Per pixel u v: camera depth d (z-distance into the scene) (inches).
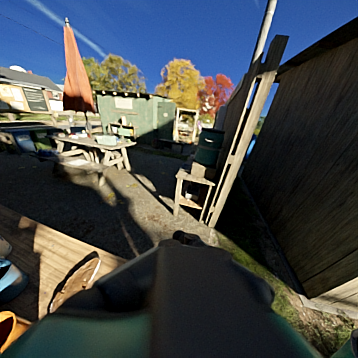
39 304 10.21
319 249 38.34
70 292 11.13
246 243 56.39
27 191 68.04
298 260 45.00
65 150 141.86
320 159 45.44
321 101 49.29
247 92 34.19
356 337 10.16
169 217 65.99
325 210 39.59
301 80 64.97
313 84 55.32
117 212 64.01
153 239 52.71
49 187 74.53
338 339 29.20
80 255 14.79
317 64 54.26
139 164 130.26
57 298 10.53
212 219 60.10
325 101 47.25
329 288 32.42
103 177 84.80
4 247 12.74
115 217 60.76
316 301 36.45
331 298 33.81
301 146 56.82
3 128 107.01
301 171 53.86
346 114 37.99
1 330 7.70
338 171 37.84
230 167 44.73
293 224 51.76
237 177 133.13
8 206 56.00
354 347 9.52
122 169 113.45
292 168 60.03
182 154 193.10
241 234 61.58
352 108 36.21
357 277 27.06
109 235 51.36
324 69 49.66
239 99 44.29
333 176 39.20
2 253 12.50
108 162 86.19
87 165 75.17
